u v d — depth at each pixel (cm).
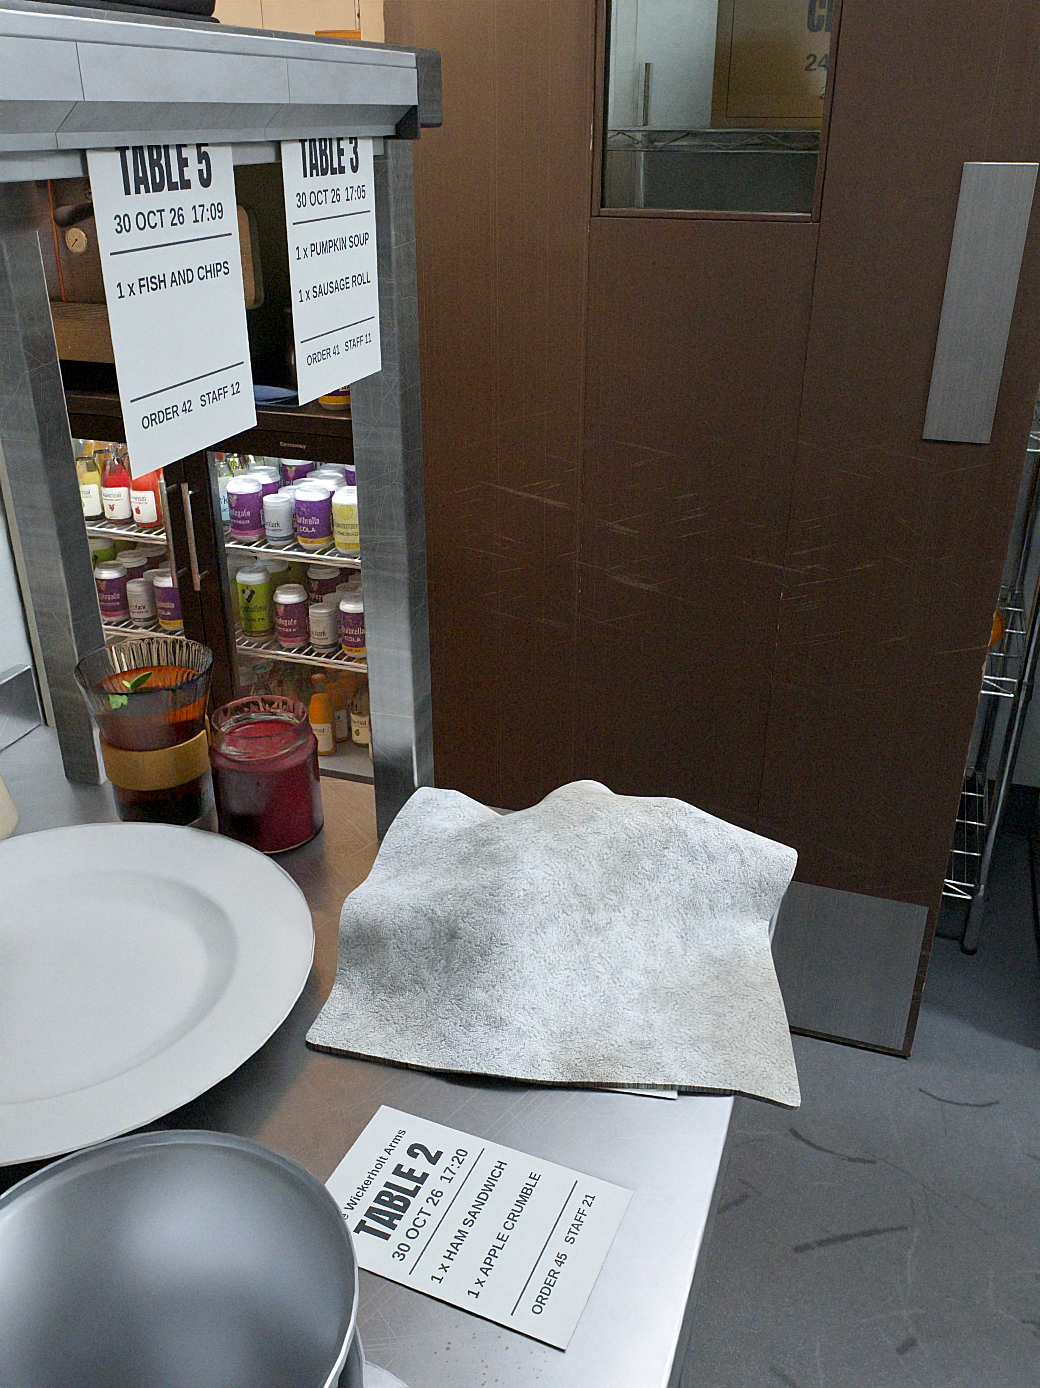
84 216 198.7
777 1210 164.4
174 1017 60.4
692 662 173.7
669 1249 48.9
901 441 151.2
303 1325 29.3
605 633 176.4
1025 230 136.8
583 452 165.8
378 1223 49.9
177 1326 31.0
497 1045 57.7
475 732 191.5
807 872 182.0
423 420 171.8
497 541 176.0
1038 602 184.6
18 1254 28.0
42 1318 28.7
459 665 187.2
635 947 63.4
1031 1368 143.8
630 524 168.0
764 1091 56.8
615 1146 53.7
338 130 47.7
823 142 140.2
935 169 137.4
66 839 72.6
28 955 64.9
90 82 32.3
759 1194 166.9
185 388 41.0
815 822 177.9
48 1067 57.3
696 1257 48.6
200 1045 57.0
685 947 64.7
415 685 70.8
